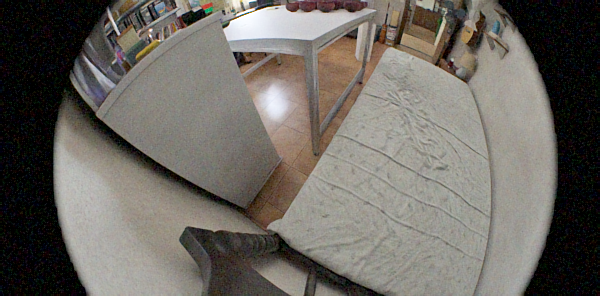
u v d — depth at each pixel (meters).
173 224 0.228
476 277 0.276
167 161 0.381
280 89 1.627
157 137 0.321
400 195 0.499
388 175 0.540
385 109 0.696
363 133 0.637
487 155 0.510
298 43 0.451
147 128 0.282
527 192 0.186
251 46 0.561
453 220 0.417
